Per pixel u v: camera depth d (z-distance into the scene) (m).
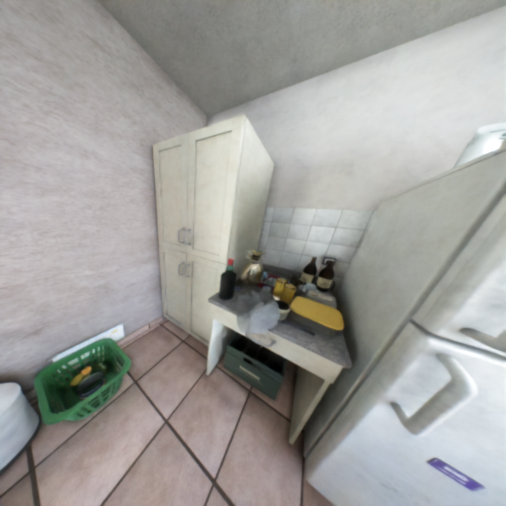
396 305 0.353
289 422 0.700
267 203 0.999
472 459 0.263
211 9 0.527
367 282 0.534
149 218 0.929
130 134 0.726
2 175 0.474
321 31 0.556
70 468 0.518
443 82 0.542
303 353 0.469
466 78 0.517
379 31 0.540
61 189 0.587
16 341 0.601
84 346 0.810
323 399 0.573
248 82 0.785
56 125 0.534
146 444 0.589
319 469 0.465
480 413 0.244
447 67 0.531
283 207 0.949
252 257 0.743
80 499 0.465
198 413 0.699
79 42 0.526
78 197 0.634
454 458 0.277
